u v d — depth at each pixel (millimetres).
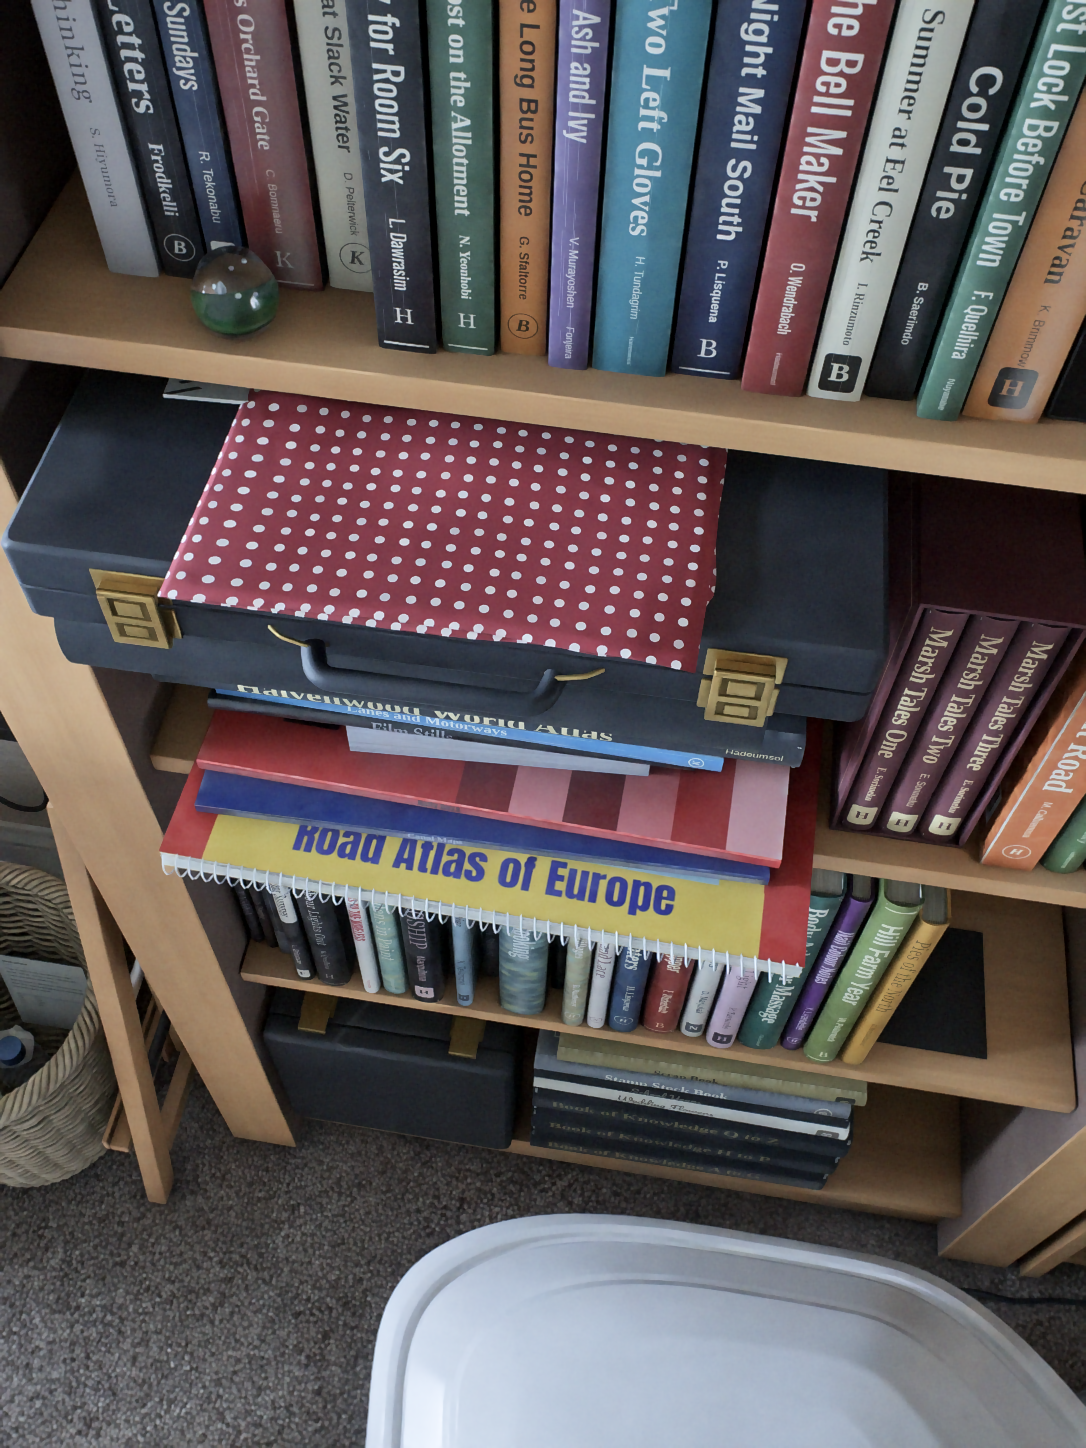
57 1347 1402
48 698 802
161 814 921
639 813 822
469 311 566
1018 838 814
